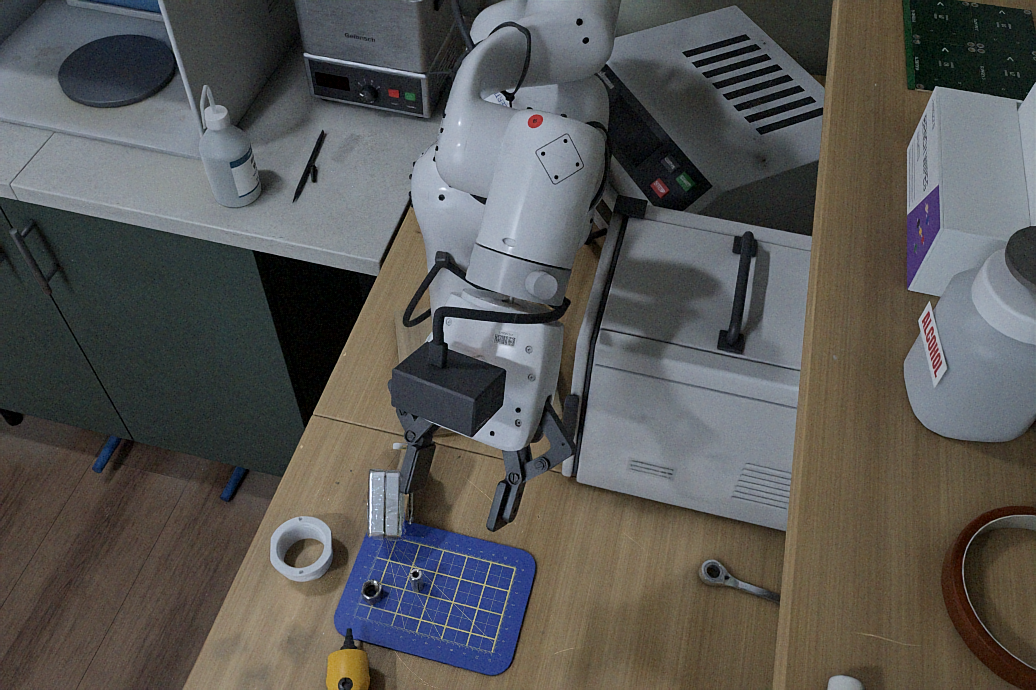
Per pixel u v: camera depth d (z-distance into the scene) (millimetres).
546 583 948
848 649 405
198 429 1779
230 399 1655
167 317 1498
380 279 1195
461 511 996
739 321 809
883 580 425
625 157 1147
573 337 1144
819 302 527
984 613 416
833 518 444
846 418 479
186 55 1198
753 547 977
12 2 1473
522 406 679
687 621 927
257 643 904
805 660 402
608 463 965
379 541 969
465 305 693
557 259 672
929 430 475
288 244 1234
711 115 1144
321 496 1003
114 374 1693
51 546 1923
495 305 671
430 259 927
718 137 1119
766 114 1147
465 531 981
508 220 664
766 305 853
